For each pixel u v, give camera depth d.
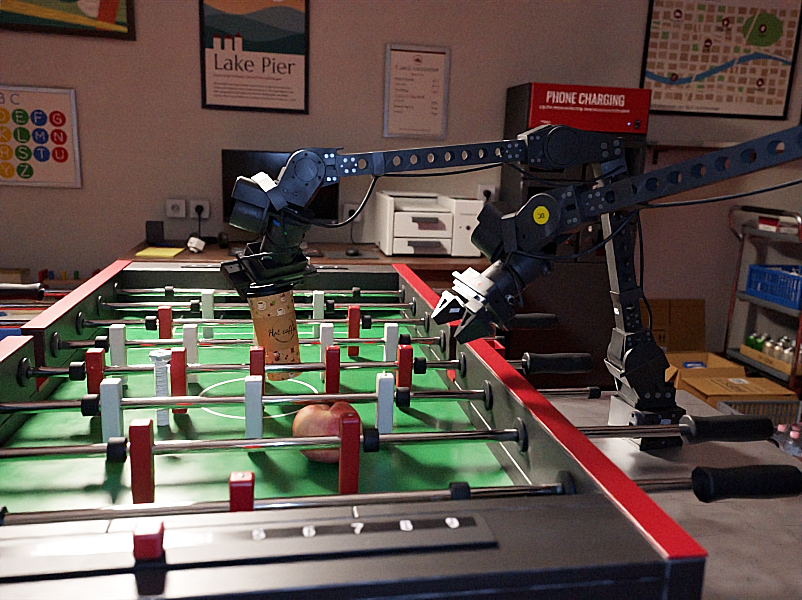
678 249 3.844
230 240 3.395
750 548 0.890
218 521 0.572
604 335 3.492
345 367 1.110
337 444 0.823
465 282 0.955
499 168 3.559
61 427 1.021
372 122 3.393
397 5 3.296
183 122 3.239
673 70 3.605
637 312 1.161
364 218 3.490
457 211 3.057
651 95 3.278
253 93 3.260
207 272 1.695
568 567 0.529
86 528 0.555
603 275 3.418
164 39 3.148
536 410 0.840
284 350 1.118
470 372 1.105
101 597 0.473
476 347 1.102
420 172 3.490
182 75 3.194
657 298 3.888
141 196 3.277
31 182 3.167
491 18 3.387
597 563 0.536
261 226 1.019
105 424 0.909
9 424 0.977
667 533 0.576
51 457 0.766
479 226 0.982
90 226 3.266
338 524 0.566
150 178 3.267
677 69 3.608
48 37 3.065
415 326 1.558
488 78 3.448
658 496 1.014
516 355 3.429
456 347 1.194
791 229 3.609
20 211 3.199
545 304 3.396
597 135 1.055
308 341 1.241
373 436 0.827
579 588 0.535
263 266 1.051
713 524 0.943
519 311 3.380
